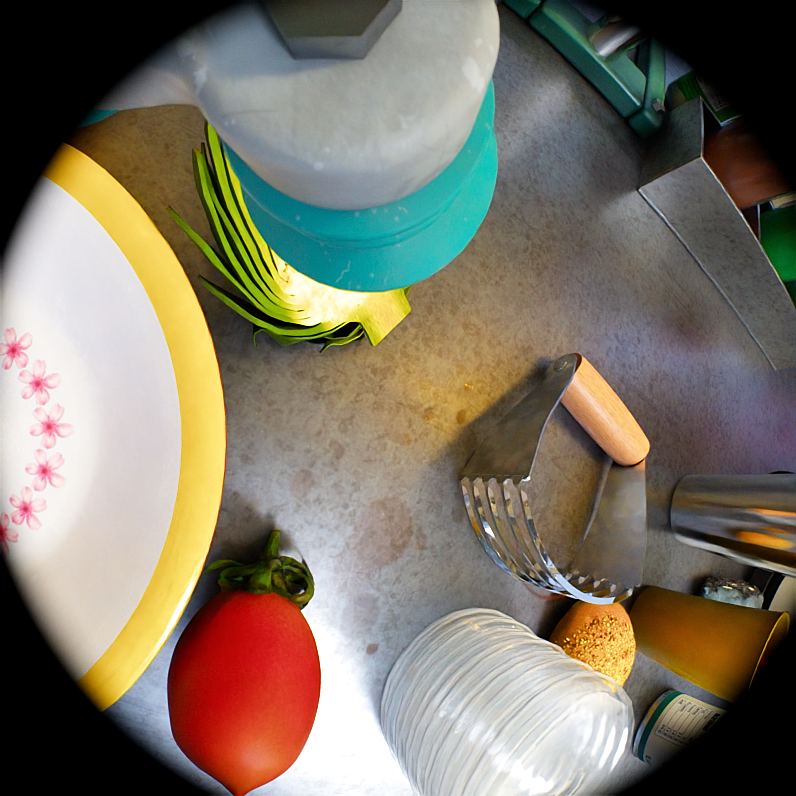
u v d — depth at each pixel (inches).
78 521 5.08
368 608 7.35
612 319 10.97
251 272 4.91
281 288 5.26
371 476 7.51
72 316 4.95
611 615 8.99
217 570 6.21
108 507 4.97
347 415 7.35
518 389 9.25
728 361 14.38
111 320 4.76
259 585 5.36
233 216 4.53
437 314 8.33
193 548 4.47
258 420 6.64
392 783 7.35
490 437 8.50
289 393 6.89
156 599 4.26
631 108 11.49
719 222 11.69
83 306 4.82
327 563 7.05
